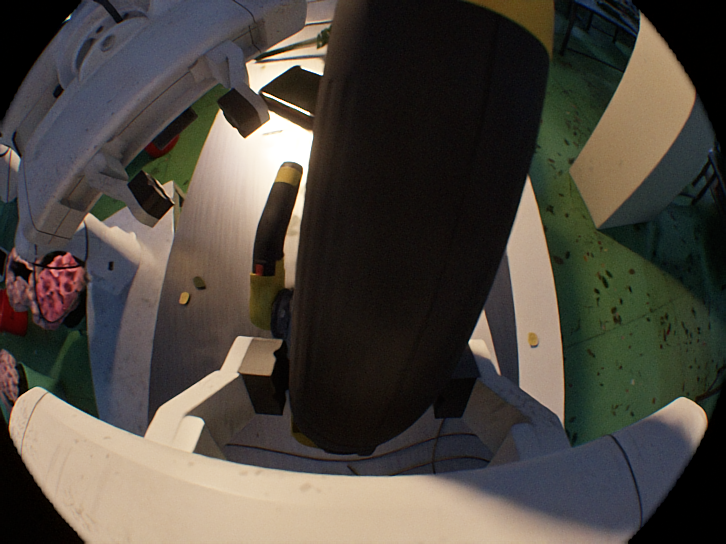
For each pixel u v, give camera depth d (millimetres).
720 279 1111
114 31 84
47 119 88
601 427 1025
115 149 112
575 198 1474
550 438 52
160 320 503
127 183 103
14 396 690
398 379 51
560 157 1586
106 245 589
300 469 400
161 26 102
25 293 911
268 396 79
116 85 95
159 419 57
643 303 1209
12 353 1393
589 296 1270
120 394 580
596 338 1191
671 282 1217
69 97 91
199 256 543
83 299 1049
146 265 702
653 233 1348
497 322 458
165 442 51
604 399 1075
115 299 676
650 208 1191
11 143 103
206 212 579
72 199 109
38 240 92
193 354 476
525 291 469
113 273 638
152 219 112
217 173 615
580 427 1049
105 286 683
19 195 84
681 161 741
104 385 589
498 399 66
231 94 110
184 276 531
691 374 965
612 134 1050
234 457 410
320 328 52
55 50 81
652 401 999
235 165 617
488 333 452
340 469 397
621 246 1343
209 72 124
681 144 632
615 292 1257
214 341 482
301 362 61
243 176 603
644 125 798
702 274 1180
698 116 410
